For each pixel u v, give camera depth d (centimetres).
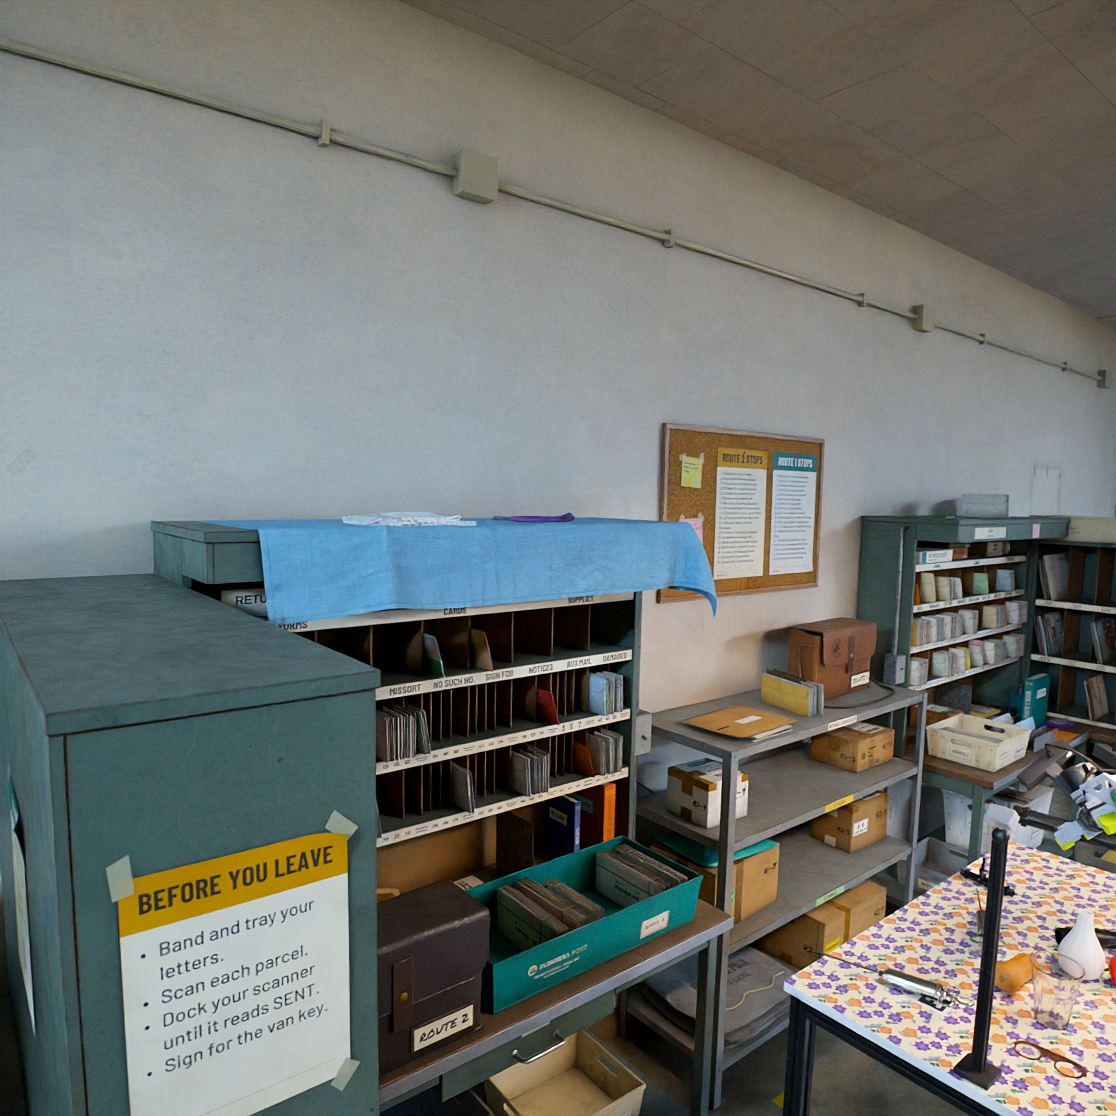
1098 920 184.6
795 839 304.8
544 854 232.3
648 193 245.6
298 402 182.5
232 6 165.9
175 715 70.0
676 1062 253.8
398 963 140.2
